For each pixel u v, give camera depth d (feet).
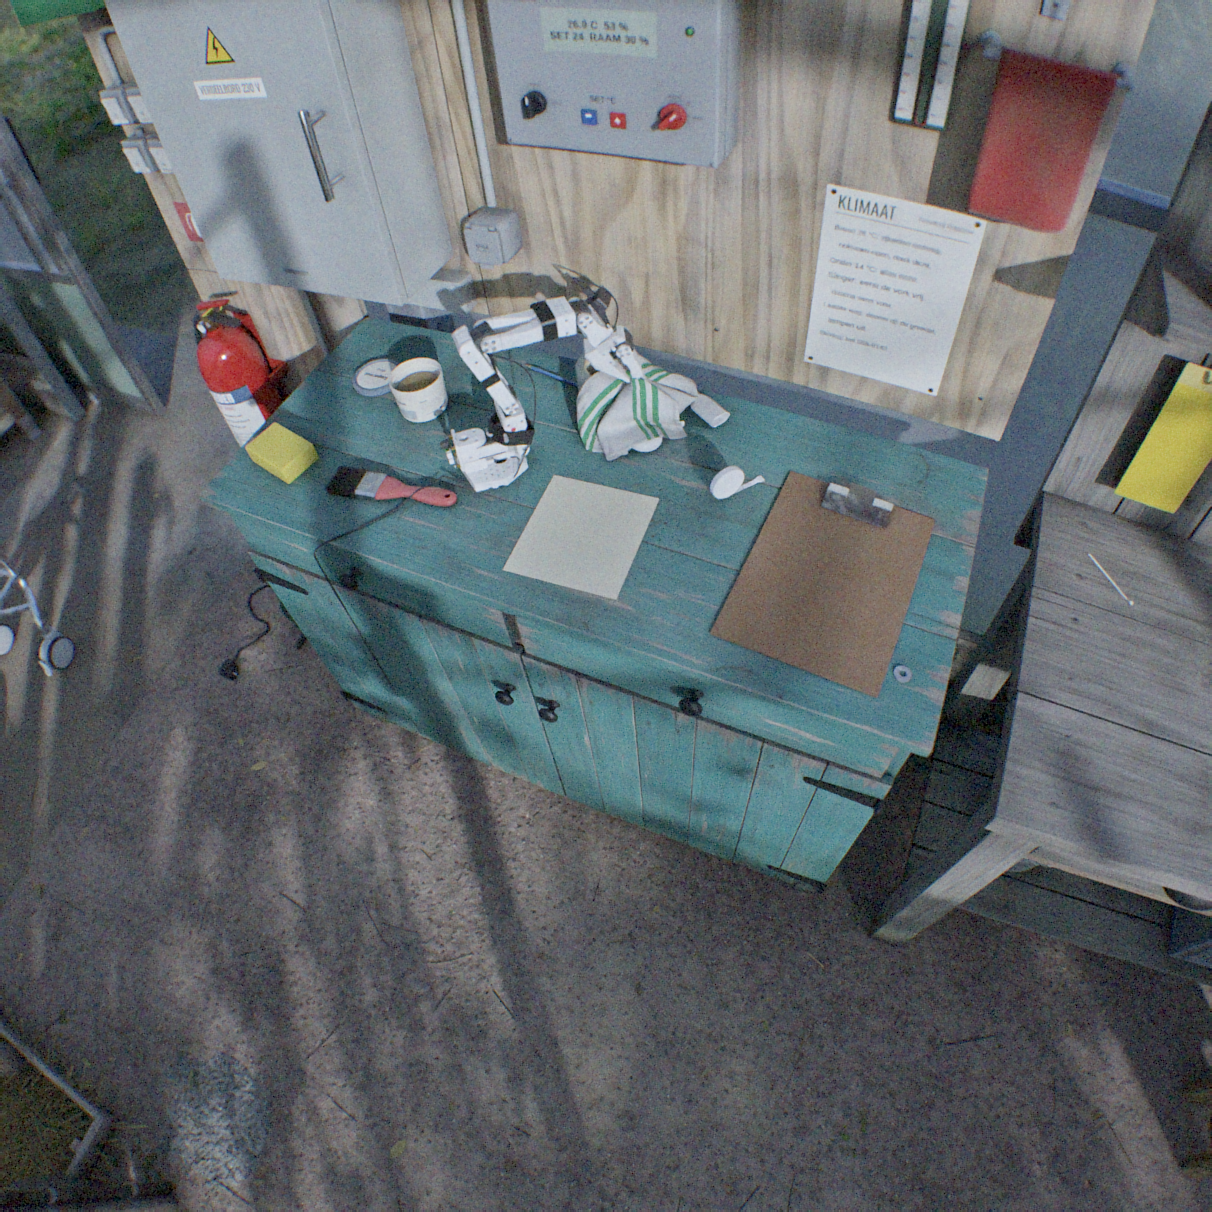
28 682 6.773
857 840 5.634
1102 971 4.898
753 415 4.100
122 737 6.391
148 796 6.059
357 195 3.406
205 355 5.187
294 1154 4.488
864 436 3.980
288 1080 4.783
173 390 9.226
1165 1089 4.361
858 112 2.734
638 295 3.937
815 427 4.030
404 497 3.868
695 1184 4.361
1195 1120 4.202
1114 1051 4.567
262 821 5.917
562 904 5.485
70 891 5.568
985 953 5.074
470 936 5.371
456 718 5.226
